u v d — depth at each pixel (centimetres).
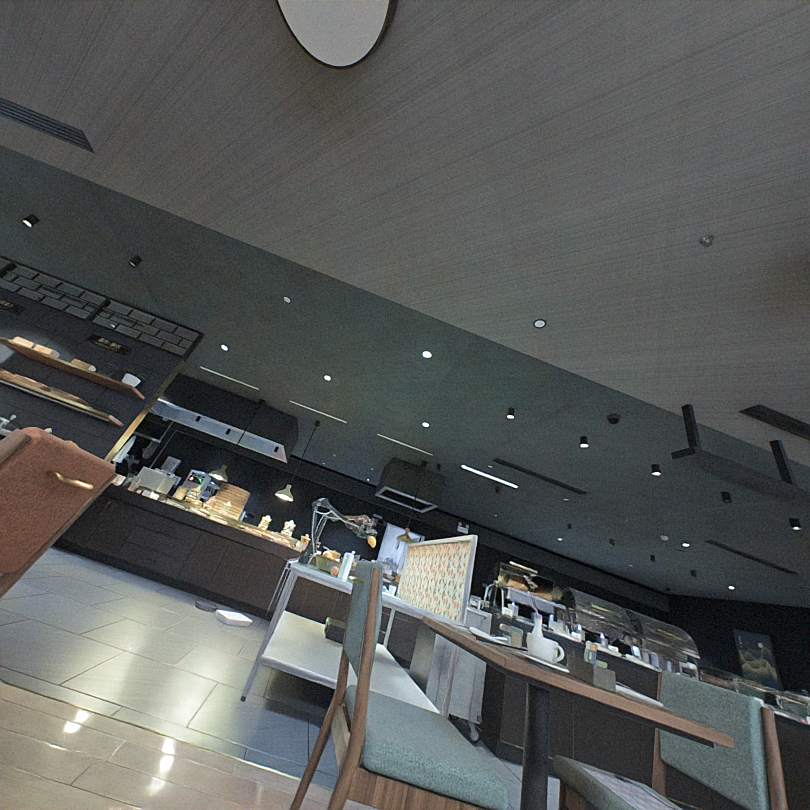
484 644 100.5
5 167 279.3
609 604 331.7
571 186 168.9
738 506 382.6
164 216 271.6
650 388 269.4
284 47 156.8
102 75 192.6
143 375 377.6
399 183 193.3
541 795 99.1
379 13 130.8
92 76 194.8
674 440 316.4
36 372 354.4
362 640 96.3
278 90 172.3
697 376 245.1
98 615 234.5
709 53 121.3
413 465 597.4
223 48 164.3
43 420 335.1
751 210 155.4
